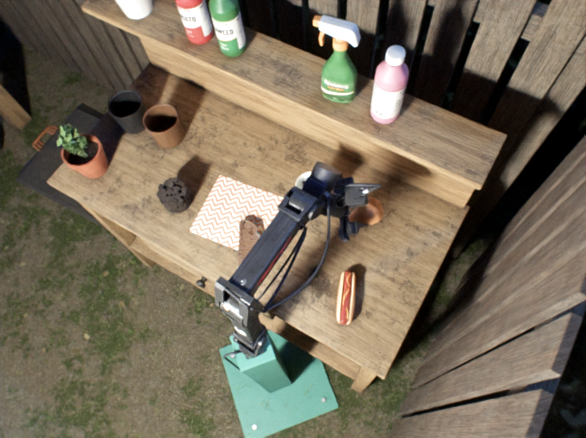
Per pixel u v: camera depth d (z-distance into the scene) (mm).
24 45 2947
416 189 1474
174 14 1324
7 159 2628
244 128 1600
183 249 1440
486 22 1115
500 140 1107
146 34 1301
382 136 1130
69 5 2148
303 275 1386
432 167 1103
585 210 847
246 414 2035
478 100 1328
